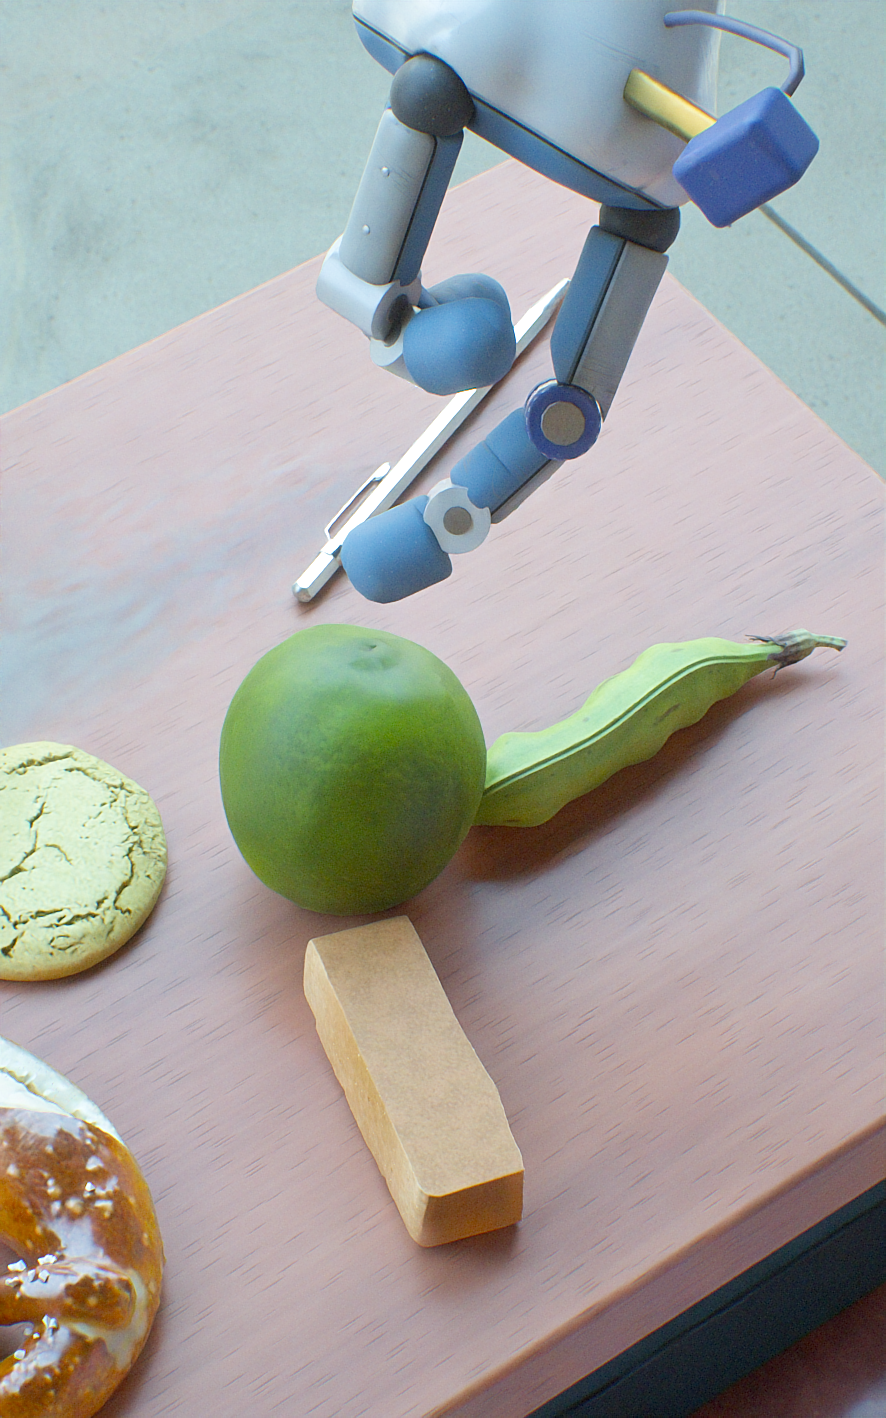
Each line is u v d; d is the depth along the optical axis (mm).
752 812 1006
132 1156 918
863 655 1040
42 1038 959
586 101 819
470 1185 904
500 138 833
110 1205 900
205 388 1100
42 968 965
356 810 933
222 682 1032
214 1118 945
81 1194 901
